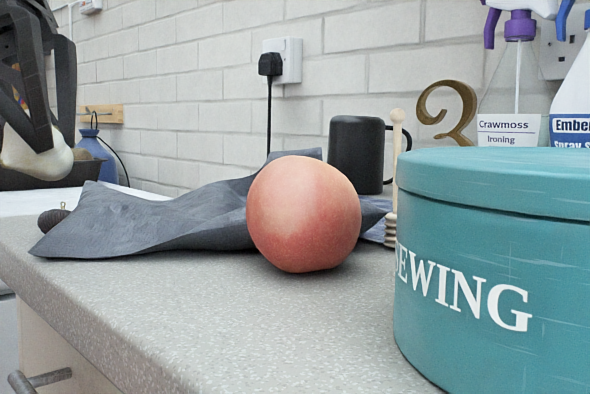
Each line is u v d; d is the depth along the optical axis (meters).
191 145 1.404
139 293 0.323
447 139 0.824
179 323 0.277
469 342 0.195
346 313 0.295
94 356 0.301
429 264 0.213
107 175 1.602
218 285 0.341
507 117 0.624
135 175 1.673
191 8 1.361
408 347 0.232
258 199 0.351
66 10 2.041
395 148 0.434
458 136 0.691
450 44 0.810
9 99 0.307
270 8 1.125
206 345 0.250
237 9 1.213
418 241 0.221
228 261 0.400
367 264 0.397
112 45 1.742
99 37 1.818
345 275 0.368
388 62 0.900
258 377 0.219
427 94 0.723
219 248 0.417
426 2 0.837
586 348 0.167
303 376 0.221
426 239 0.215
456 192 0.196
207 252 0.427
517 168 0.179
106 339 0.286
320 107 1.030
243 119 1.222
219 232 0.405
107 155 1.623
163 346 0.248
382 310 0.300
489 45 0.664
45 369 0.522
